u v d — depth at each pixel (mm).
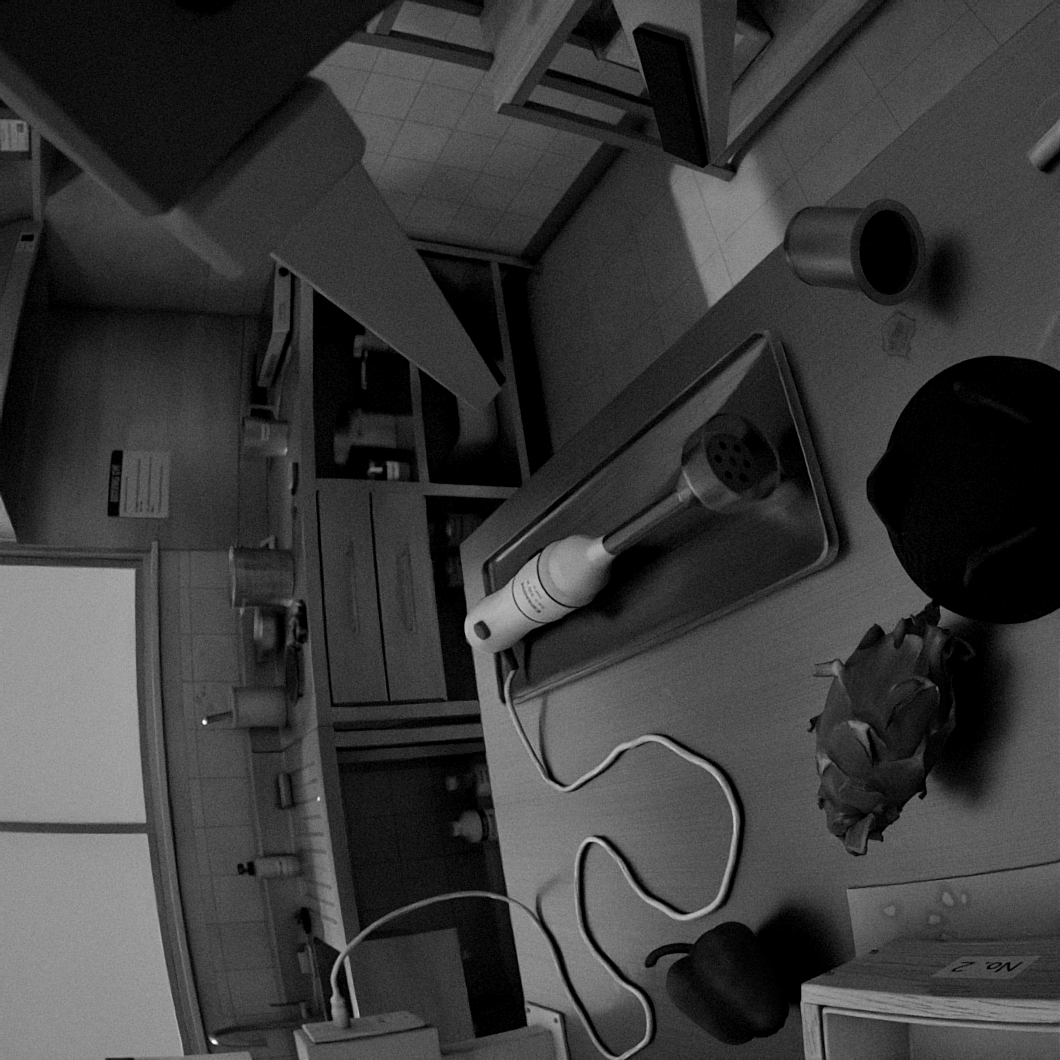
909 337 426
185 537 2397
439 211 2440
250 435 2179
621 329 2283
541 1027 781
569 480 778
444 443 2734
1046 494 306
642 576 661
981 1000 264
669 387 638
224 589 2407
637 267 2212
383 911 2254
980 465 325
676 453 624
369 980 1634
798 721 500
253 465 2580
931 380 374
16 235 1938
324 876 1808
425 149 2163
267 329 2383
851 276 408
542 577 685
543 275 2729
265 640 2204
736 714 555
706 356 596
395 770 2450
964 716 385
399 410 2406
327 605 1941
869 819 367
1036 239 342
